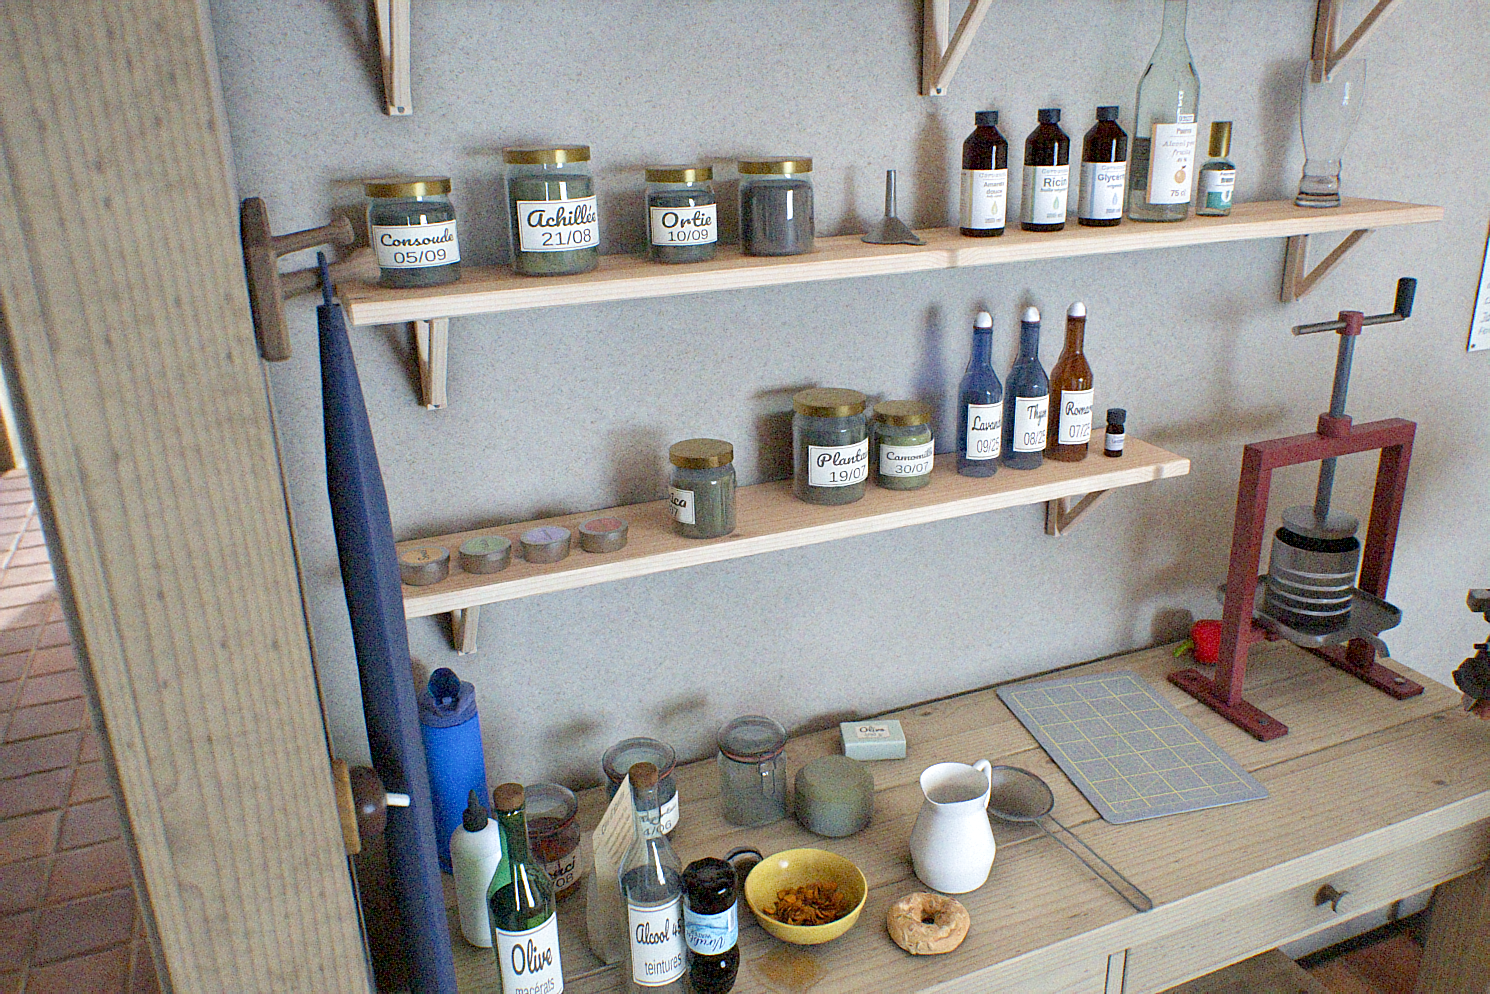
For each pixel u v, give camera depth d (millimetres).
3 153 596
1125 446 1688
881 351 1587
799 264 1304
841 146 1472
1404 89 1803
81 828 2945
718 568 1595
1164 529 1898
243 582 712
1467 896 1707
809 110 1441
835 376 1572
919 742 1698
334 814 783
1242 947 1495
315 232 1092
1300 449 1635
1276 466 1627
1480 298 2013
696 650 1622
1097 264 1681
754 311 1496
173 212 635
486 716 1529
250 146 1215
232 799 752
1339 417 1658
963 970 1269
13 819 2997
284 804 767
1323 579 1692
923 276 1576
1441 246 1943
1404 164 1852
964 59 1500
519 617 1502
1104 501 1829
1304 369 1907
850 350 1568
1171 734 1695
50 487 654
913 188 1529
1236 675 1733
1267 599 1769
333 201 1263
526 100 1308
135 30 602
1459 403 2085
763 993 1244
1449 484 2144
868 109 1470
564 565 1328
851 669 1739
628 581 1547
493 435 1414
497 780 1566
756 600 1635
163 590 695
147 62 608
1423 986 1804
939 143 1524
